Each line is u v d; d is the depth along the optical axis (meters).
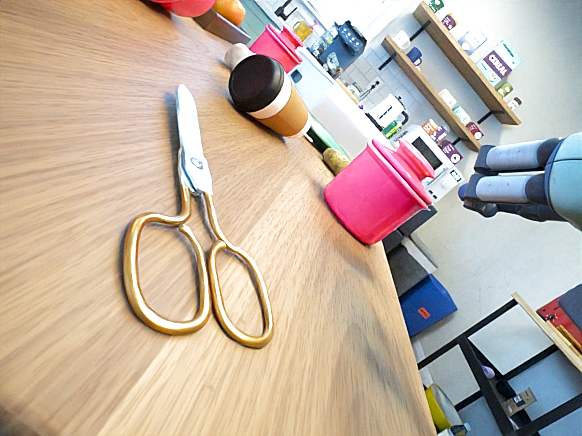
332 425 0.133
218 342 0.117
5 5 0.160
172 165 0.177
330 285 0.229
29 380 0.070
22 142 0.111
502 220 2.643
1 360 0.069
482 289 2.534
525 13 2.260
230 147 0.265
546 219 0.256
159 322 0.101
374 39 2.363
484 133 2.480
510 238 2.677
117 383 0.083
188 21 0.513
